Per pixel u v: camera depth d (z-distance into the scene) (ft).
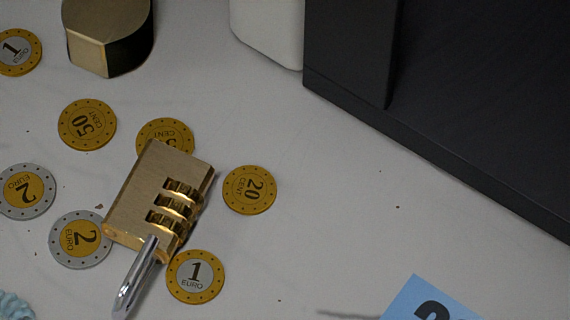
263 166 2.083
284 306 1.987
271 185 2.061
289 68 2.117
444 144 2.019
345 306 1.988
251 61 2.161
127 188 2.002
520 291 2.000
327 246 2.028
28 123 2.111
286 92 2.138
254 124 2.113
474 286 2.003
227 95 2.135
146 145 2.035
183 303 1.988
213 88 2.140
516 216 2.051
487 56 2.083
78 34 2.077
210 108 2.125
